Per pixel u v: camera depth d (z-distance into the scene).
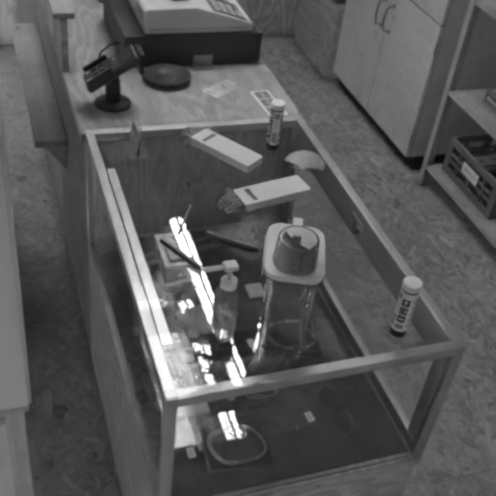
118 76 2.005
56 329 2.648
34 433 2.306
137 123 2.024
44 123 2.464
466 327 2.889
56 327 2.655
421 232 3.334
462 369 2.715
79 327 2.667
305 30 4.573
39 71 2.734
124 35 2.203
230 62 2.356
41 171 3.374
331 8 4.208
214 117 2.094
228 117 2.103
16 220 3.088
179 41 2.259
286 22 4.754
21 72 2.713
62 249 2.980
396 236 3.291
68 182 2.534
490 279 3.132
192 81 2.245
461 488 2.323
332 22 4.216
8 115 3.709
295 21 4.770
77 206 2.344
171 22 2.222
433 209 3.484
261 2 4.617
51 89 2.642
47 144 2.388
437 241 3.296
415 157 3.687
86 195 2.080
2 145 1.149
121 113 2.055
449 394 2.615
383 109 3.808
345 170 3.660
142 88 2.178
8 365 1.427
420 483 2.321
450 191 3.394
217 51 2.319
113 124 2.007
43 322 2.667
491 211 3.225
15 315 1.356
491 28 3.343
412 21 3.464
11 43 4.290
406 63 3.554
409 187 3.605
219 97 2.184
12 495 1.882
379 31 3.757
